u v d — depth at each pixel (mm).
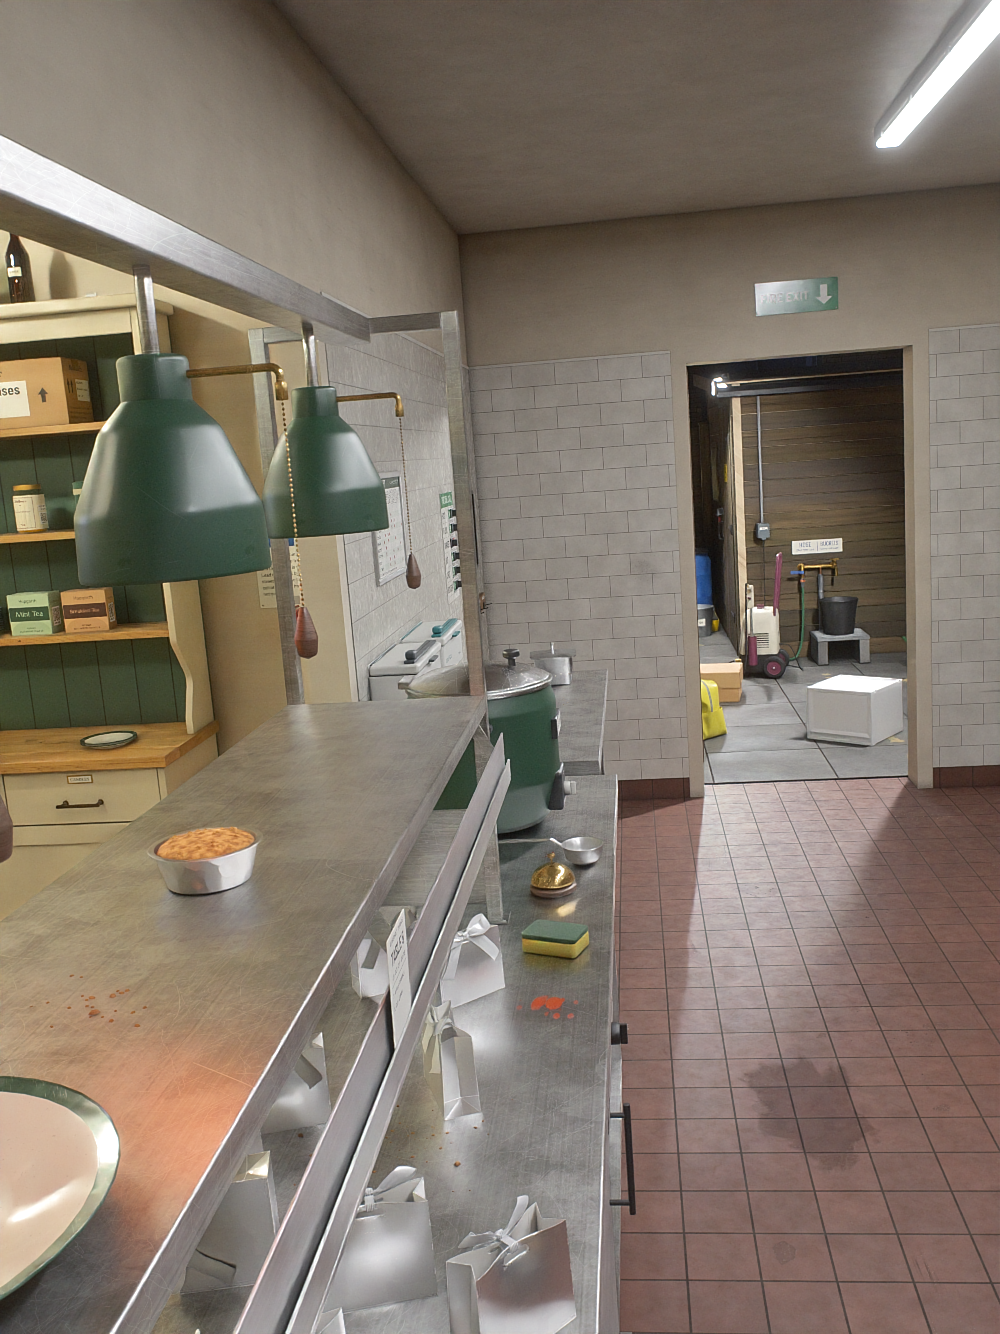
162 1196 654
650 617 5631
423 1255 1132
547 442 5536
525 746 2461
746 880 4628
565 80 3287
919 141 4286
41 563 3905
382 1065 984
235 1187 1155
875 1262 2450
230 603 3892
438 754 1599
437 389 4568
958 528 5408
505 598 5690
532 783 2482
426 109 3461
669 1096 3132
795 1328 2285
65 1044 841
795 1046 3341
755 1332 2282
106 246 975
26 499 3693
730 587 9782
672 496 5519
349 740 1720
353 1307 1126
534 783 2485
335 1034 1684
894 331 5289
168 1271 614
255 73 2436
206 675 3890
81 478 3839
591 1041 1610
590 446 5518
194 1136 711
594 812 2630
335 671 2961
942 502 5395
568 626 5681
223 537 1054
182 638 3702
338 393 2987
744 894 4487
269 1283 680
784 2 2819
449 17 2758
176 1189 659
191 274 1137
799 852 4896
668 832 5271
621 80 3324
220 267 1197
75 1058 819
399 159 4004
